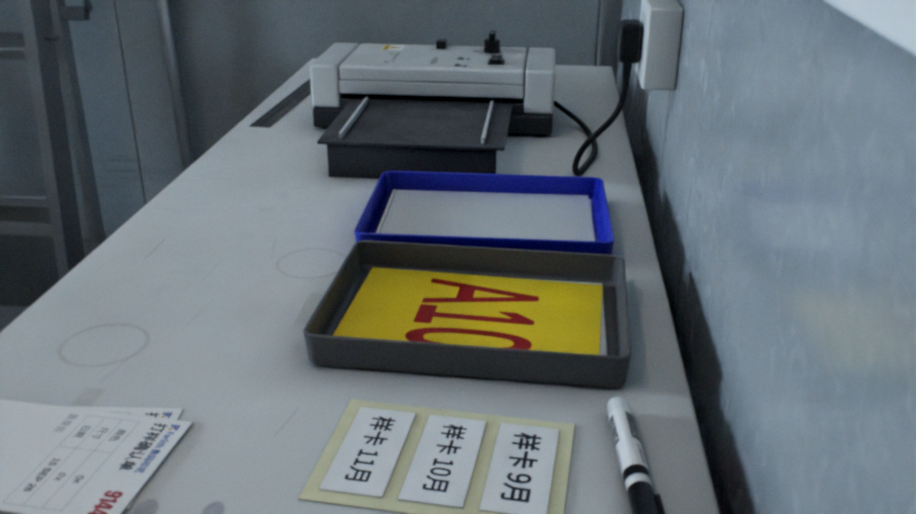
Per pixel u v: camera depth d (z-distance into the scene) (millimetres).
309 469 576
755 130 582
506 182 1000
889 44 361
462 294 782
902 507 328
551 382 663
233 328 742
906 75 342
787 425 479
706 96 765
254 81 1862
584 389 661
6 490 553
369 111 1170
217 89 1877
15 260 2100
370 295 779
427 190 1011
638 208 989
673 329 744
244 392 656
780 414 493
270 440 603
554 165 1119
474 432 609
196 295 795
